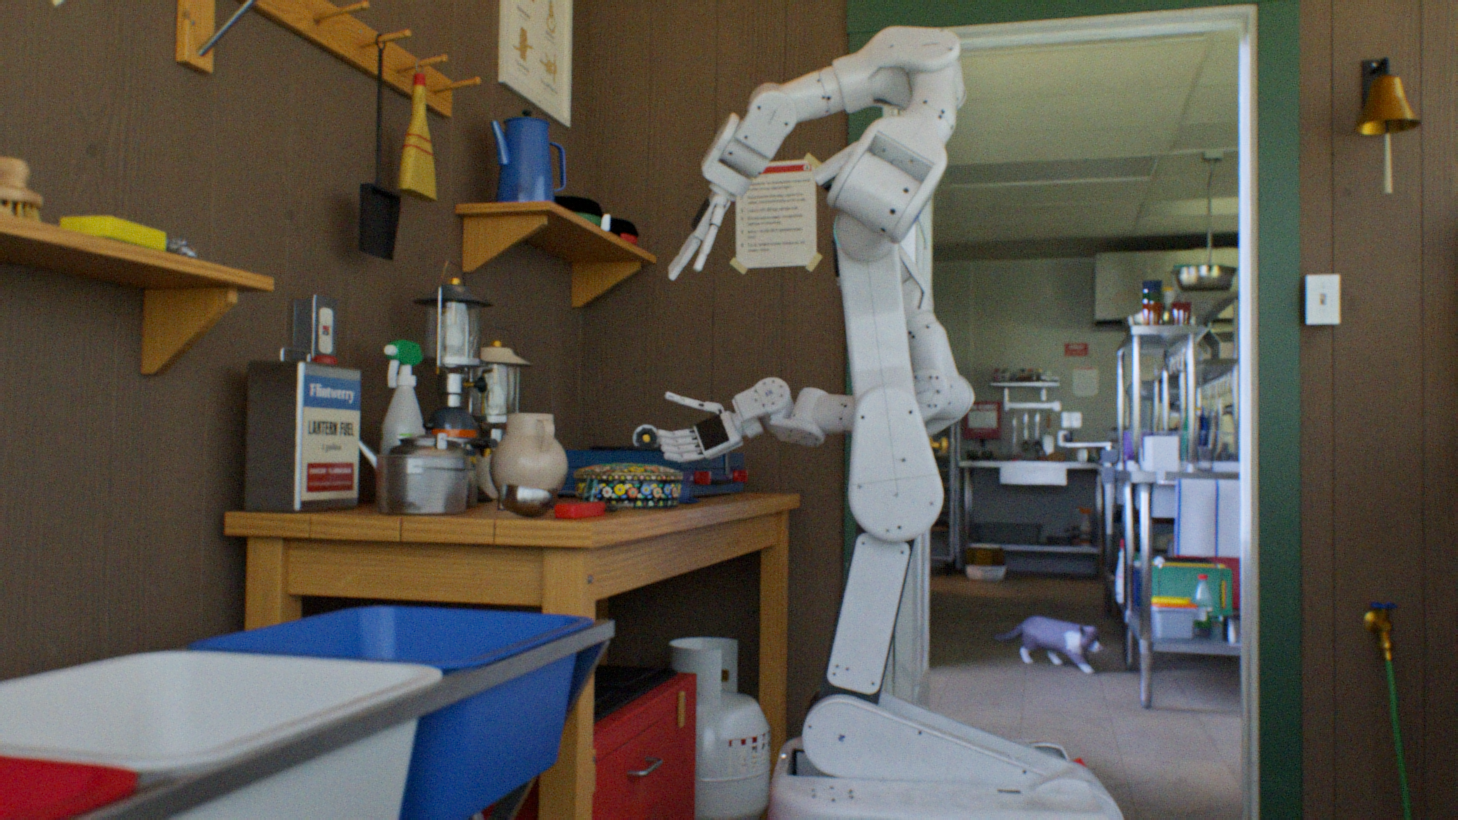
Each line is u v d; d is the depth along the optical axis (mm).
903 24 3115
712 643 3013
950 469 10141
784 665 3067
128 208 1671
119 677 1193
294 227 2041
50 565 1542
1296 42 2874
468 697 1245
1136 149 6465
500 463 2155
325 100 2128
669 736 2339
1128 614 5239
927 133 1898
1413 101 2819
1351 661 2807
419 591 1796
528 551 1753
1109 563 7058
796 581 3150
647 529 1920
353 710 999
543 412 3064
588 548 1737
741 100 3238
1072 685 4906
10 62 1479
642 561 2031
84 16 1593
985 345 10106
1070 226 8615
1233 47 4857
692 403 2522
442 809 1242
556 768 1709
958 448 10043
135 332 1684
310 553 1845
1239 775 3529
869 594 2067
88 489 1603
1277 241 2868
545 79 3053
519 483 2146
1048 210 8074
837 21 3179
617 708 2139
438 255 2528
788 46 3210
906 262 2302
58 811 702
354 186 2219
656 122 3298
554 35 3108
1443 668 2758
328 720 964
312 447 1839
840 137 3165
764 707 3048
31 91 1510
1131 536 5309
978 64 5109
